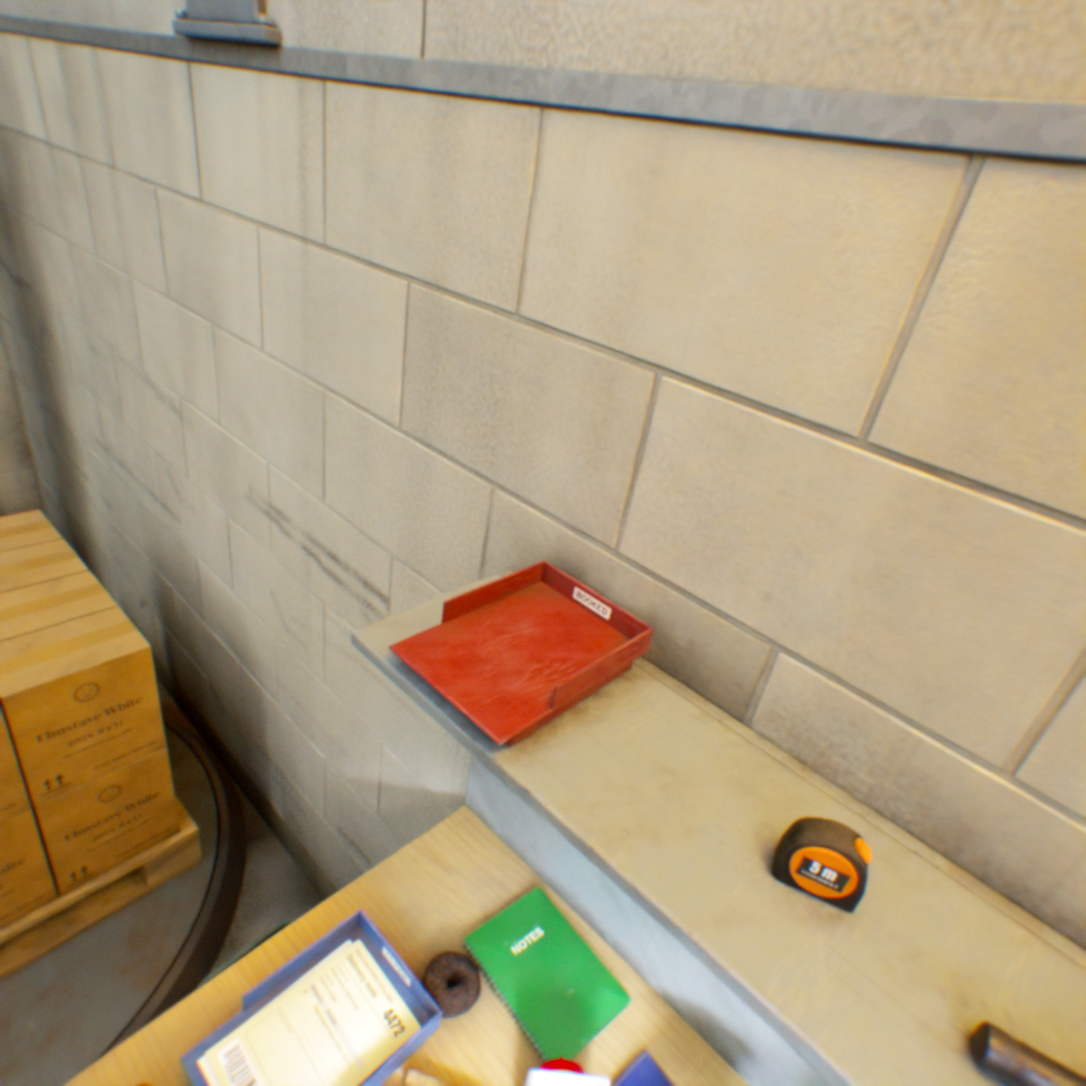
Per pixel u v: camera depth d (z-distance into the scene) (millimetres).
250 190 1229
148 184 1520
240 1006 913
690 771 717
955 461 577
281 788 1984
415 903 1068
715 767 727
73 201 1857
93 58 1523
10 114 2003
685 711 797
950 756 646
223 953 1828
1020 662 585
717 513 749
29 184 2068
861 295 592
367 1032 879
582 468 865
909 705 660
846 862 576
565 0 710
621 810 660
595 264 770
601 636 848
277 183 1164
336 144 1028
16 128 2003
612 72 695
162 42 1291
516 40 763
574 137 745
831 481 653
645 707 793
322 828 1843
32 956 1679
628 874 601
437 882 1104
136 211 1595
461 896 1090
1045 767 594
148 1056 855
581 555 907
